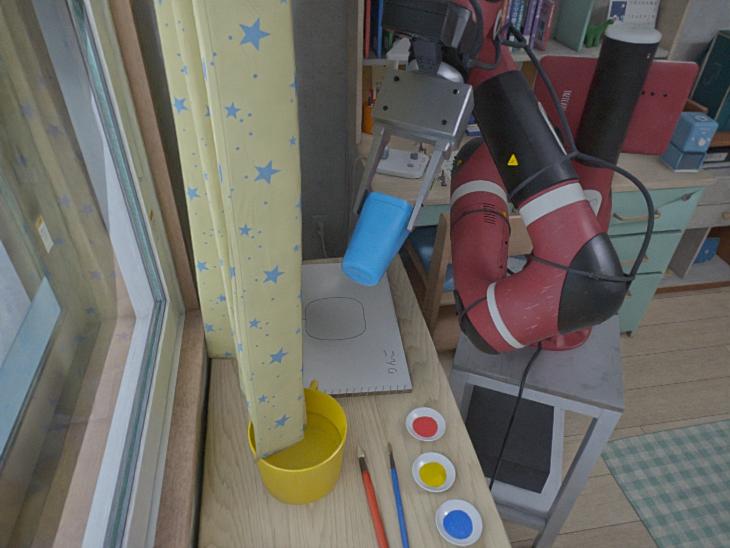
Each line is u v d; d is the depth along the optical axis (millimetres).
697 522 1522
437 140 615
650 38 785
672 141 1689
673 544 1471
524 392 1055
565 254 680
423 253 1756
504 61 749
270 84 418
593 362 1083
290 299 551
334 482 728
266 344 561
